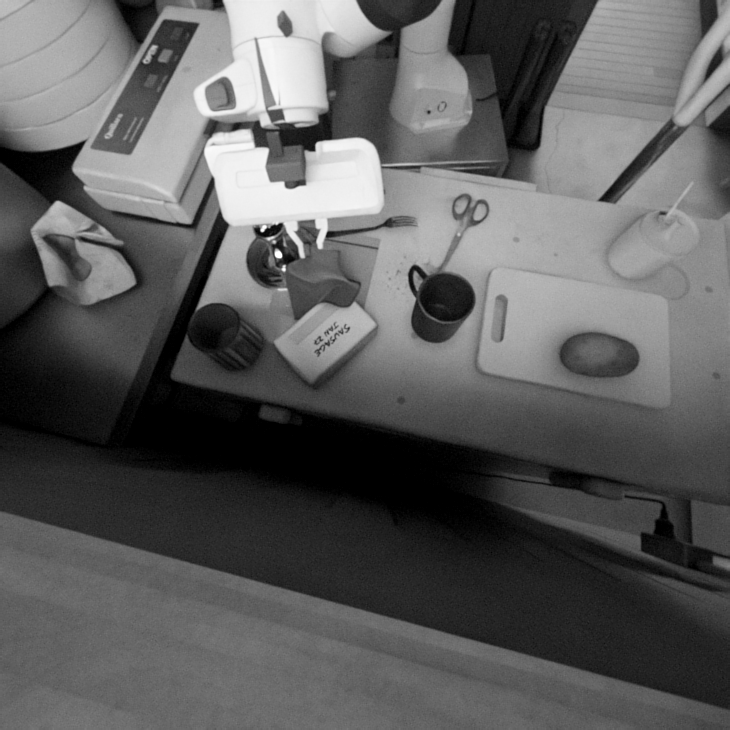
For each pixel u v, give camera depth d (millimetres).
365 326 462
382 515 405
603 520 1199
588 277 528
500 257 542
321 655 91
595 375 443
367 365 496
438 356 497
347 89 829
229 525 229
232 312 446
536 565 325
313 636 98
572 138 1692
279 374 496
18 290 443
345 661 90
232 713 69
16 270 433
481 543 372
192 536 193
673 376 480
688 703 102
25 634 77
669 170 1622
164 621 91
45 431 449
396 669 92
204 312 440
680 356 488
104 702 67
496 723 82
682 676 159
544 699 94
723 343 492
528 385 482
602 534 868
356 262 545
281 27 250
